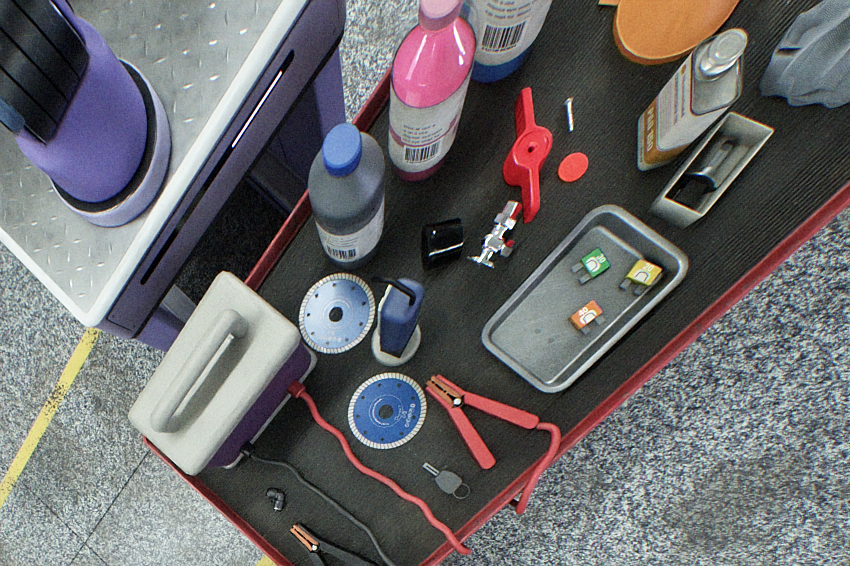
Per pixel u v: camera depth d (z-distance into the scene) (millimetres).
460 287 639
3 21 434
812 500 1176
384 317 486
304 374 709
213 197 714
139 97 585
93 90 537
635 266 564
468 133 601
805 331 1118
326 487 759
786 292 1115
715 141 525
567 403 625
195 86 614
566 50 553
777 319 1130
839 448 1140
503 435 658
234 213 1507
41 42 451
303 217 685
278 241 681
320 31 617
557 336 611
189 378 536
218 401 587
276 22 569
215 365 578
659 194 548
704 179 515
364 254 631
